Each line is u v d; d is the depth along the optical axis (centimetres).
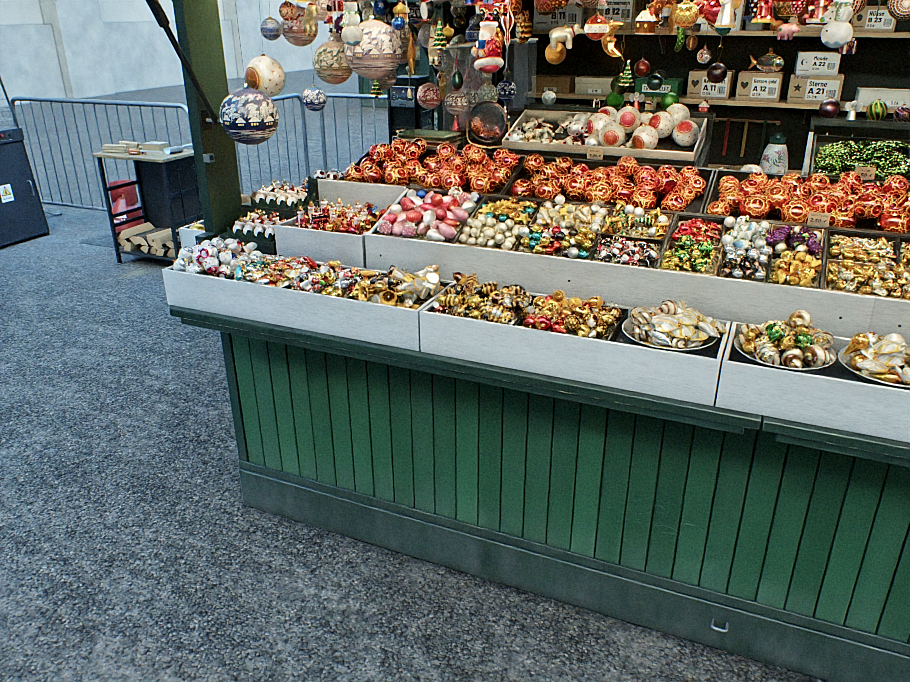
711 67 218.2
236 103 210.3
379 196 233.8
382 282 189.6
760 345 154.9
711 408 159.4
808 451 180.9
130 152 509.4
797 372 150.5
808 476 183.3
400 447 235.9
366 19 265.3
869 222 191.1
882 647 191.6
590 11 371.3
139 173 553.4
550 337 170.4
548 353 172.2
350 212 225.6
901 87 346.6
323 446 250.0
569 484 214.2
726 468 191.6
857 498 180.2
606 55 396.1
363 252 214.0
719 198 201.1
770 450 184.9
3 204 584.7
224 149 231.3
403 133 267.9
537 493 220.2
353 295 192.1
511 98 321.8
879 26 324.3
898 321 161.8
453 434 225.0
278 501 268.3
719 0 159.4
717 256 185.0
